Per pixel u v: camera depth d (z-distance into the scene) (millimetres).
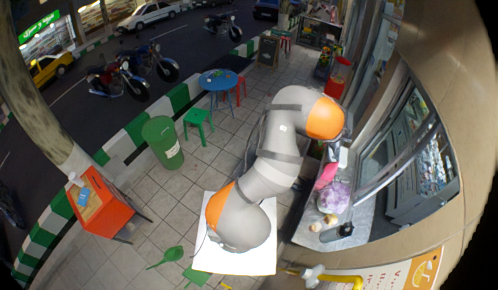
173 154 1852
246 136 2502
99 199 937
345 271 329
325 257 560
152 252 1300
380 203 1504
